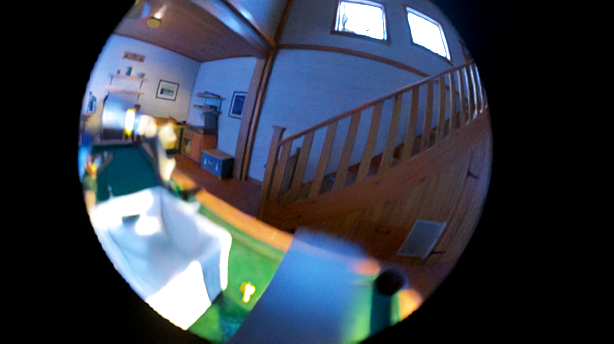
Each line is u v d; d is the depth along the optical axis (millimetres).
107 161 468
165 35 1657
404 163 1111
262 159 2779
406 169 1103
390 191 1167
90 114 759
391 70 1864
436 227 913
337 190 1361
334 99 2269
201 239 252
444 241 798
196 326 95
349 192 1319
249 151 2790
